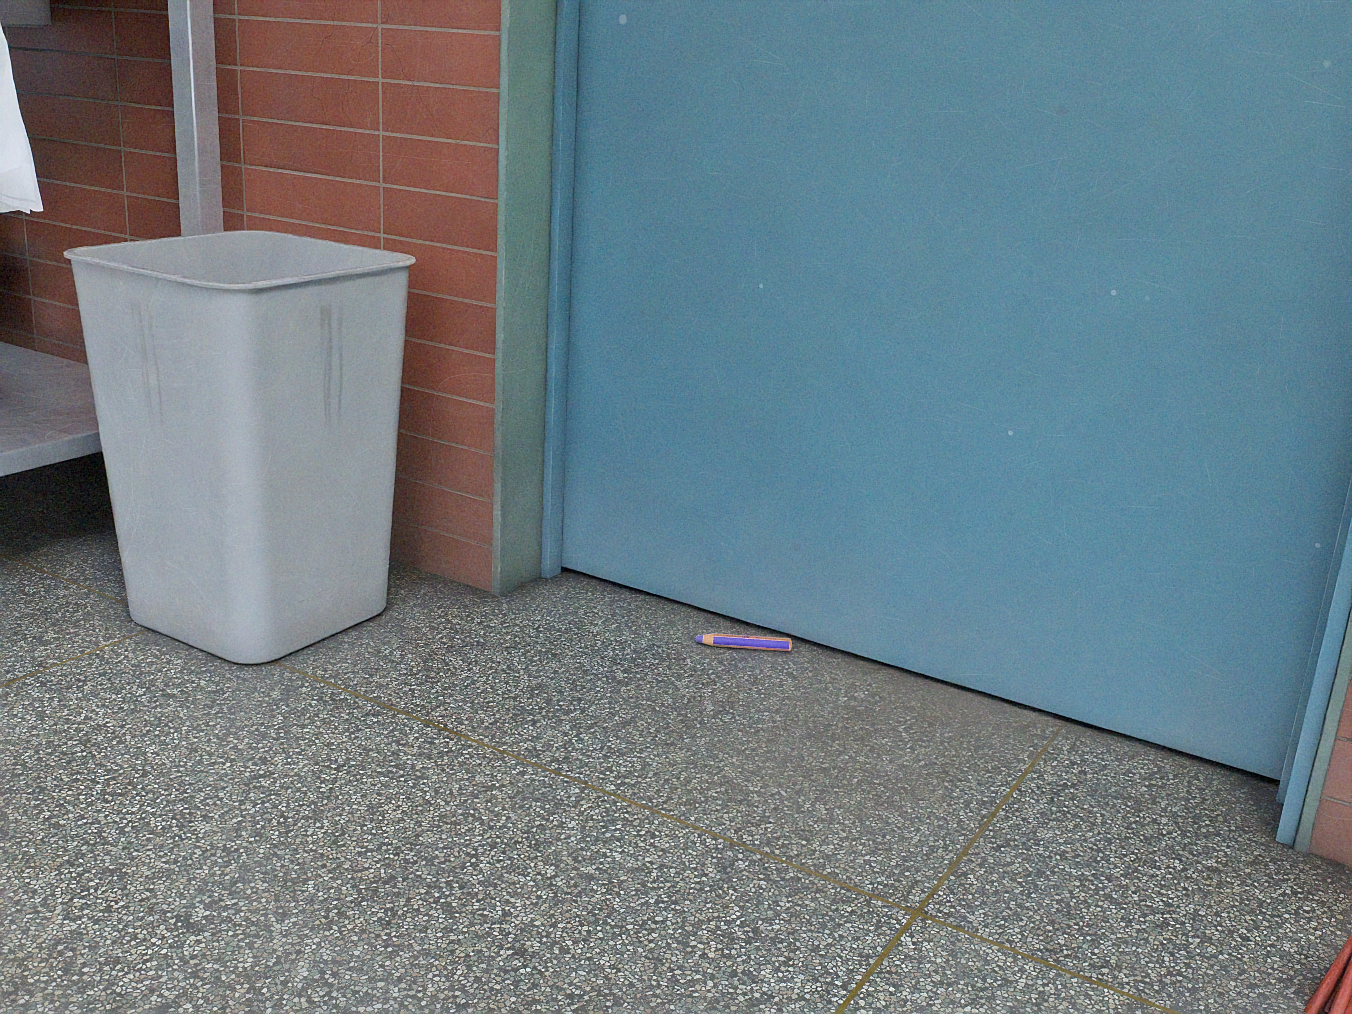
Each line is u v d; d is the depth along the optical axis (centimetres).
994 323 137.5
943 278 139.2
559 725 137.7
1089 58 126.2
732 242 151.0
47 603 157.8
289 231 171.6
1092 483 136.3
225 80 170.9
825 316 147.3
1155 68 123.4
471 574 169.9
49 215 196.7
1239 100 120.4
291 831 116.9
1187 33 121.3
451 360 162.7
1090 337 132.8
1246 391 126.4
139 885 108.4
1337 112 116.6
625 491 167.7
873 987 102.0
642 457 165.0
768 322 151.2
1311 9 115.7
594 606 166.7
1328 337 121.5
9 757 125.4
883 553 150.9
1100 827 125.3
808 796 127.5
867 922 109.6
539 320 162.3
